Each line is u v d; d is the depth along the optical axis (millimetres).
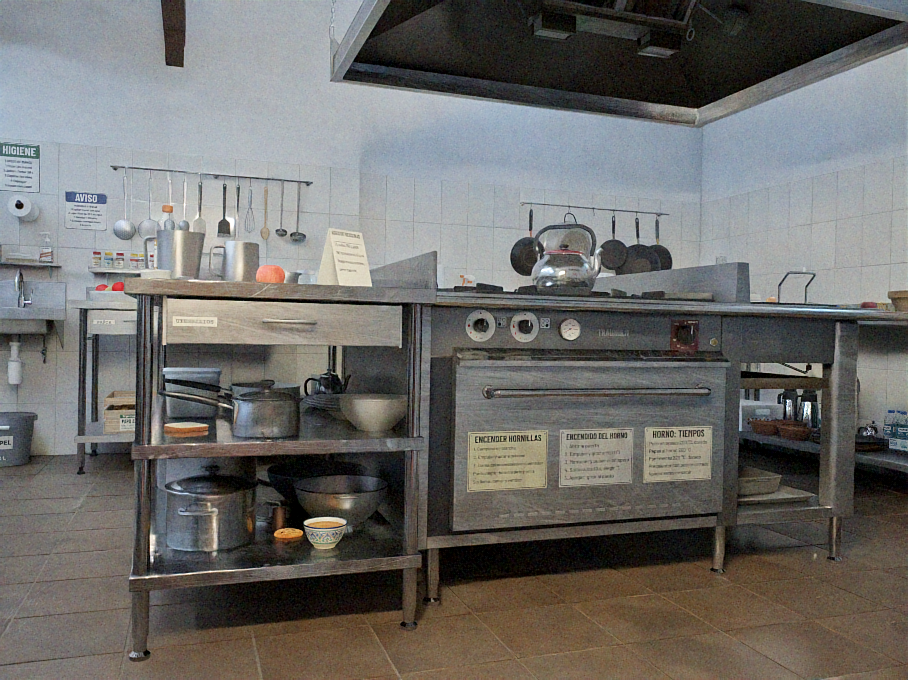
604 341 2327
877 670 1823
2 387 4384
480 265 5438
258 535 2145
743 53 3303
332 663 1792
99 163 4526
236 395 2155
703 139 6031
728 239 5726
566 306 2160
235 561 1906
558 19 2782
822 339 2607
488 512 2172
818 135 4922
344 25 4990
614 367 2297
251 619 2048
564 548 2781
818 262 4901
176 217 4673
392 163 5216
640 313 2367
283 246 4887
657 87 3689
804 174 5029
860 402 4577
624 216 5815
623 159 5806
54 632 1935
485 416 2163
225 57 4751
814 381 2617
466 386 2143
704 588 2381
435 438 2156
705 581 2444
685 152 5987
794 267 5066
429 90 3363
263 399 1923
